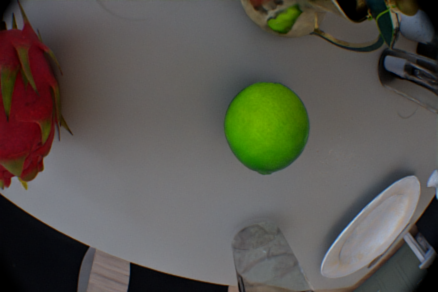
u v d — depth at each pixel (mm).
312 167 203
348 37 151
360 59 160
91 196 184
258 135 121
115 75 144
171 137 170
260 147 124
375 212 256
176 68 149
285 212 224
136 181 183
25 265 414
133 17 128
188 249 230
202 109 164
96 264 1325
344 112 182
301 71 160
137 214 199
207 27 139
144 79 148
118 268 1359
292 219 231
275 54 153
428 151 238
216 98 162
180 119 165
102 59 137
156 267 240
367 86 173
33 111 92
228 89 160
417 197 254
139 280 628
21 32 80
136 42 136
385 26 57
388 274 2118
